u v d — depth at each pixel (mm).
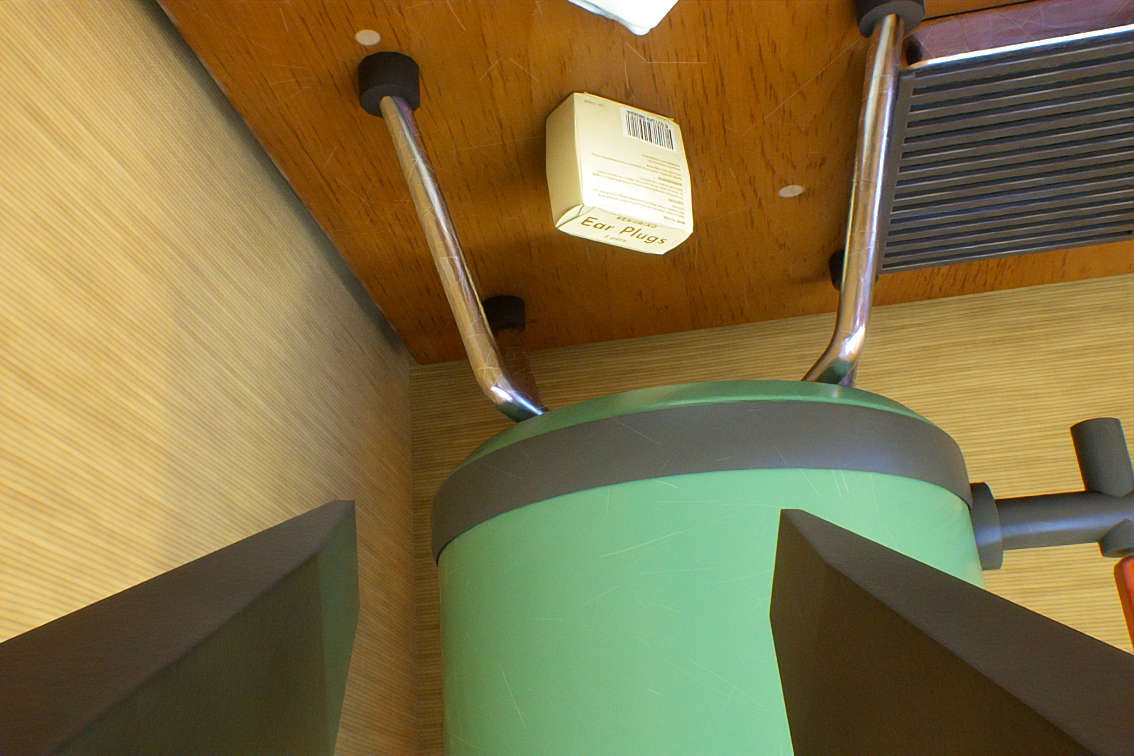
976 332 704
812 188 570
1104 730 56
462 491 445
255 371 503
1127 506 463
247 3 430
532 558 413
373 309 689
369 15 439
